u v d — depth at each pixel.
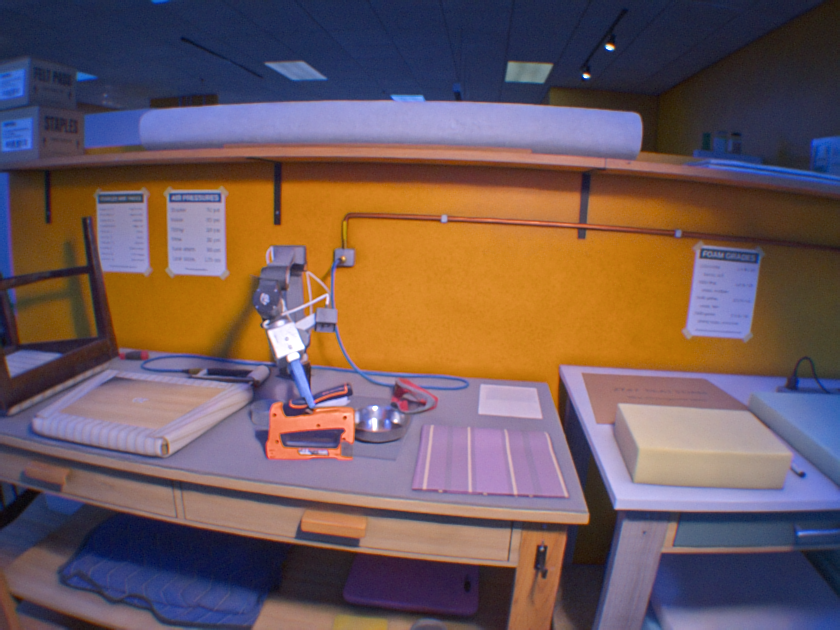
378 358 1.763
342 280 1.721
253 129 1.431
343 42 5.584
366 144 1.416
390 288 1.709
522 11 4.362
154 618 1.357
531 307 1.670
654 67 5.751
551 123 1.341
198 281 1.780
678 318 1.623
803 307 1.563
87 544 1.560
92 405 1.226
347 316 1.745
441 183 1.621
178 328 1.827
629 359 1.669
